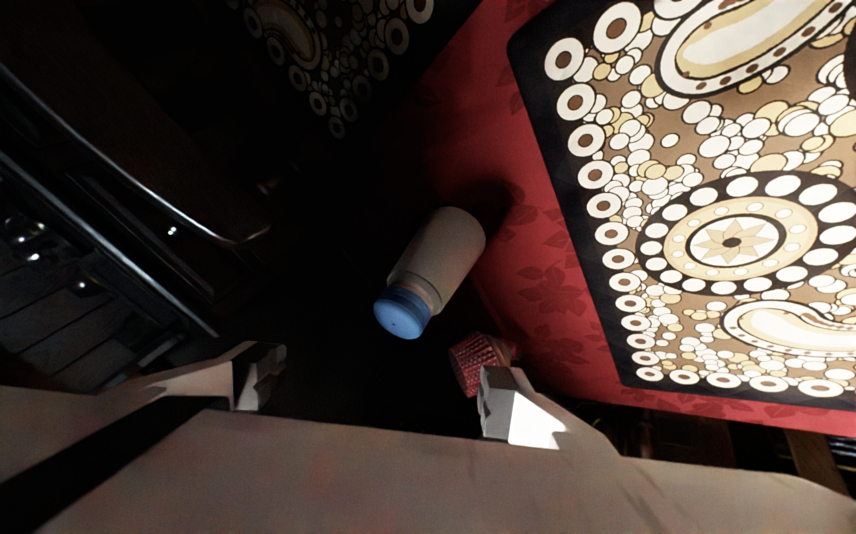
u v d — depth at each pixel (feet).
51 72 0.821
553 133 0.537
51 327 2.454
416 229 0.884
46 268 2.009
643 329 0.723
